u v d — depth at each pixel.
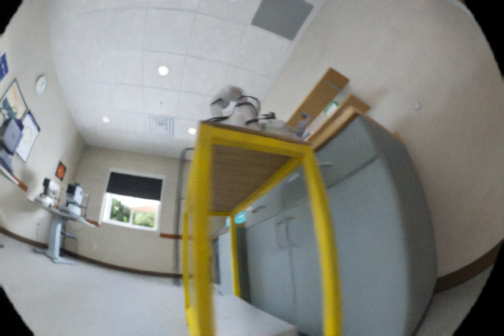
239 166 0.641
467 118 0.246
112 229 2.571
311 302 0.479
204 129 0.425
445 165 0.403
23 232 0.711
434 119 0.467
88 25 1.027
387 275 0.264
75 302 0.416
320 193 0.457
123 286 1.288
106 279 1.329
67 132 2.174
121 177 3.128
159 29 1.471
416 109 0.572
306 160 0.522
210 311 0.223
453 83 0.294
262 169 0.674
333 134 0.555
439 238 0.355
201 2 1.283
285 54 1.945
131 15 1.191
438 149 0.450
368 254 0.348
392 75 0.711
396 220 0.296
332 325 0.256
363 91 0.960
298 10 1.382
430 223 0.402
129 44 1.524
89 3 0.760
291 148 0.508
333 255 0.366
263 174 0.713
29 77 0.695
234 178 0.729
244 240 1.192
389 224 0.314
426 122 0.521
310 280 0.527
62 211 1.293
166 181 3.561
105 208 2.705
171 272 2.644
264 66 2.111
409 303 0.162
